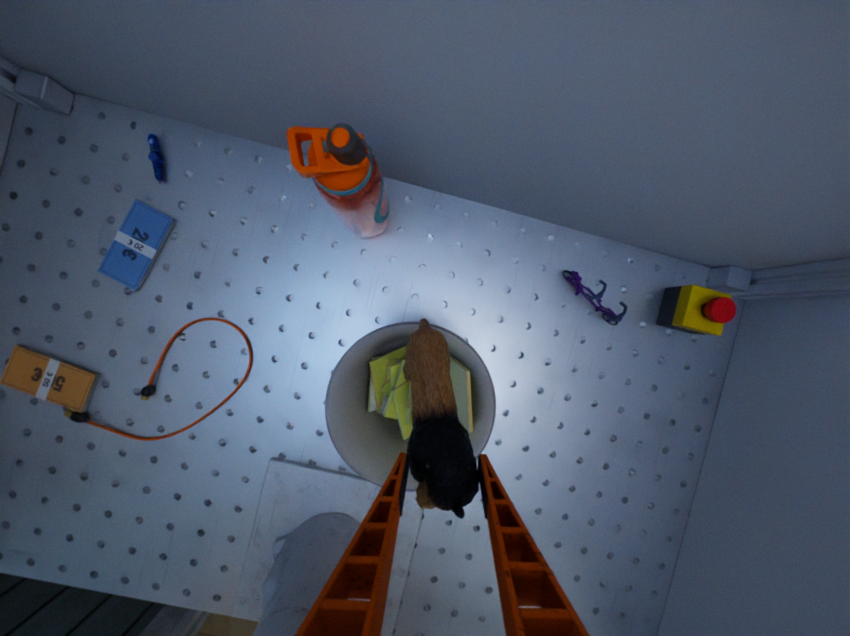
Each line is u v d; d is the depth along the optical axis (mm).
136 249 457
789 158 249
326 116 354
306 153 465
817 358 408
